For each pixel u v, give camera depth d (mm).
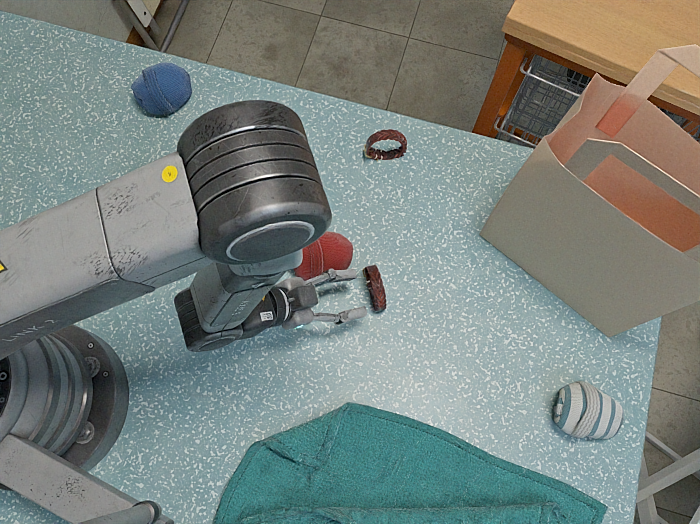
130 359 795
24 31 944
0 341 399
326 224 369
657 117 602
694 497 1594
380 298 768
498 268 837
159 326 809
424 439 764
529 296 825
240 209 330
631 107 617
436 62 1981
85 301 382
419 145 891
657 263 591
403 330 810
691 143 591
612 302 725
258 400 781
